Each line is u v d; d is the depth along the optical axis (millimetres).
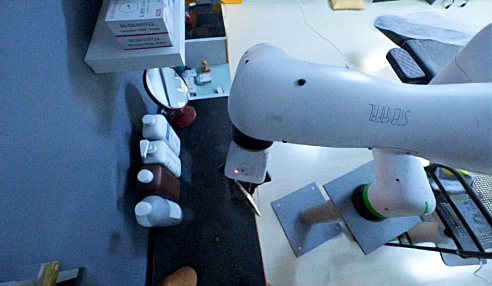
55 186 346
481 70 334
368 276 1400
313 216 1260
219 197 715
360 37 2682
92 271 405
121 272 495
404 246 1046
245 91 190
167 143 669
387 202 615
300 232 1511
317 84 192
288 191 1671
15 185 287
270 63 199
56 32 395
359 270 1415
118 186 527
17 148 296
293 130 206
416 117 207
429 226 957
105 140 498
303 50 2522
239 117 201
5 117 286
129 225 555
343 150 1867
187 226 666
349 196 798
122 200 537
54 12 398
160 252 627
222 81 1229
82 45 462
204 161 778
